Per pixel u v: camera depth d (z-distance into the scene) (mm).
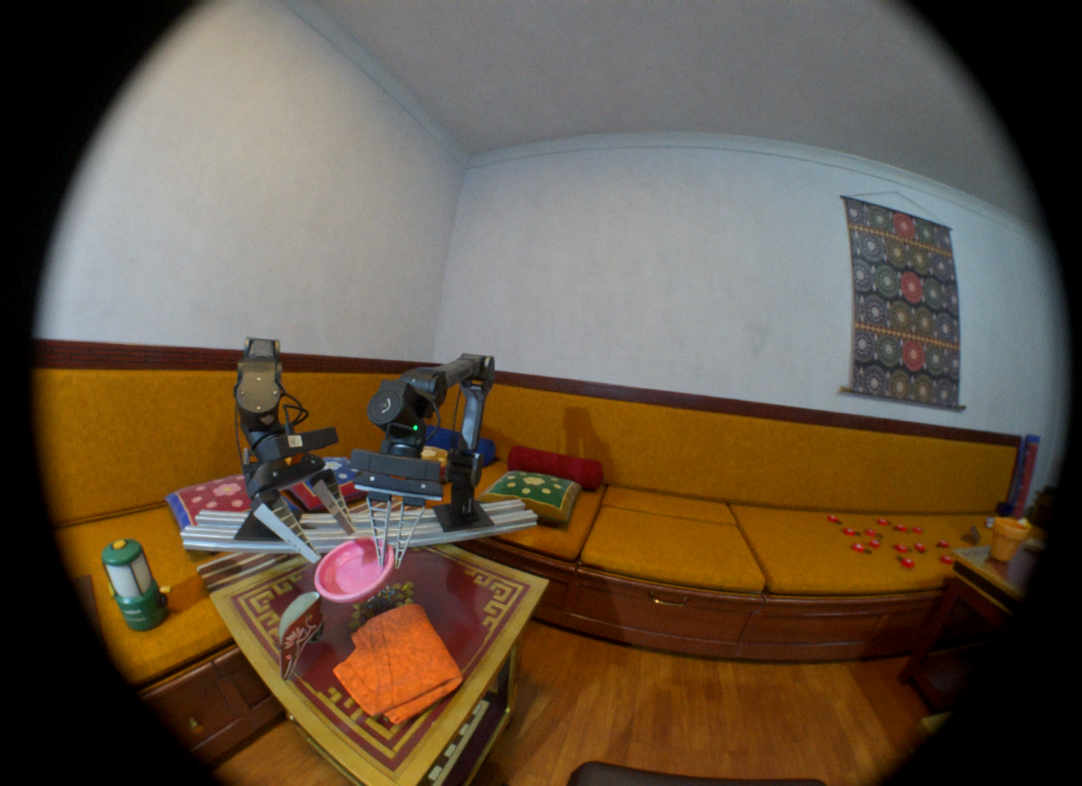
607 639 953
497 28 881
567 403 1698
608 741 513
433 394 465
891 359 1137
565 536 1046
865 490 1123
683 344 1594
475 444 742
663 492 1524
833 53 577
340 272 1296
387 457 351
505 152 1909
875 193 1107
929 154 728
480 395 762
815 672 609
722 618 788
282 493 902
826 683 542
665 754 451
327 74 830
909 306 1077
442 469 1346
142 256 434
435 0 689
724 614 787
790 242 1363
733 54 821
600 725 570
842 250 1246
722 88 1049
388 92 1187
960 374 923
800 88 850
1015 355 696
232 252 760
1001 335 758
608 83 1202
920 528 801
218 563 445
